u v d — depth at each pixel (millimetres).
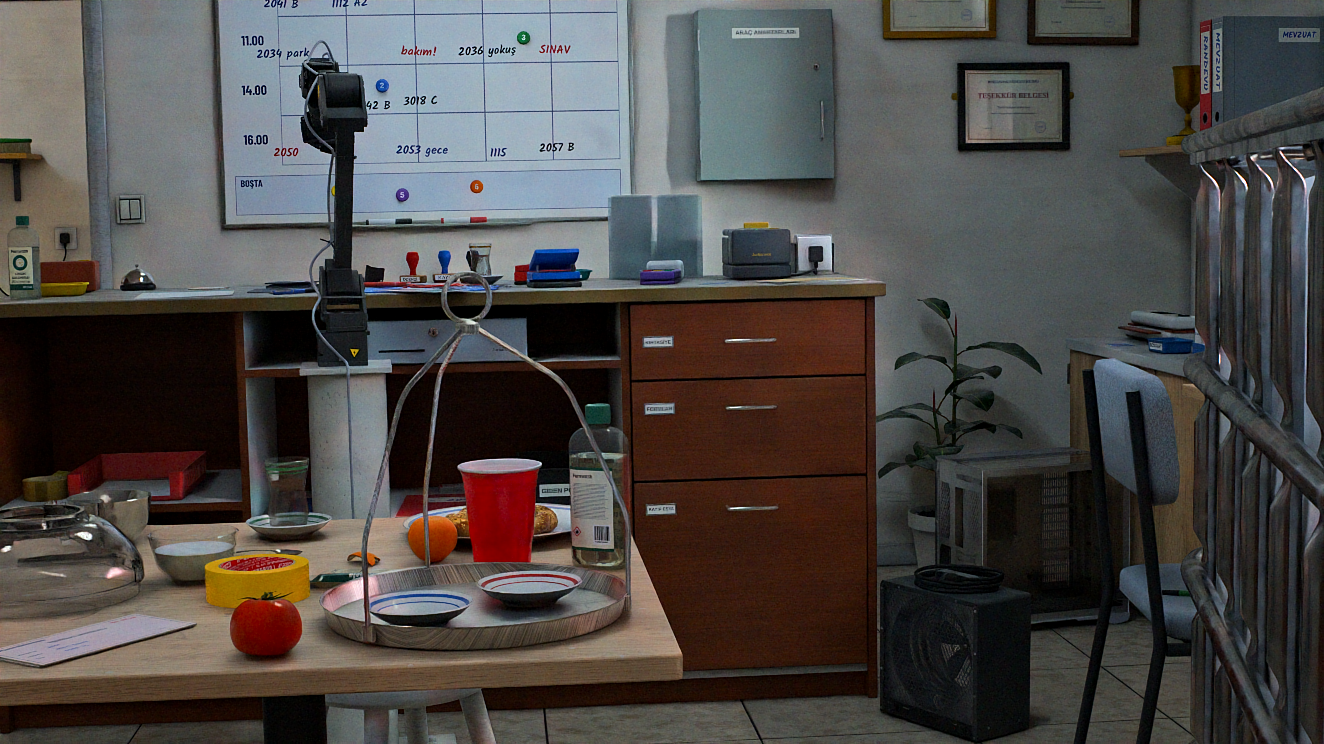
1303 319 1282
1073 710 3991
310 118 3964
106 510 2202
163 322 4422
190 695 1612
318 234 5373
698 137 5380
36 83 7036
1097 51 5545
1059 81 5535
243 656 1668
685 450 4026
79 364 4412
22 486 4125
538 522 2226
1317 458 1113
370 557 2090
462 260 5420
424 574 1952
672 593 4052
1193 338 4957
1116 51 5551
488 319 3969
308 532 2256
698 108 5359
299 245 5371
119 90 5281
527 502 2020
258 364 4068
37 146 7059
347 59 5323
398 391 4492
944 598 3811
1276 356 1288
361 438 3512
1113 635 4669
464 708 2700
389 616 1723
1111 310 5623
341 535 2287
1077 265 5600
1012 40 5517
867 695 4137
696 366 4011
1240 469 1606
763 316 4015
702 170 5350
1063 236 5587
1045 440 5640
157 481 4246
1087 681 3325
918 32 5471
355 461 3511
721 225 5484
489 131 5381
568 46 5380
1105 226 5597
